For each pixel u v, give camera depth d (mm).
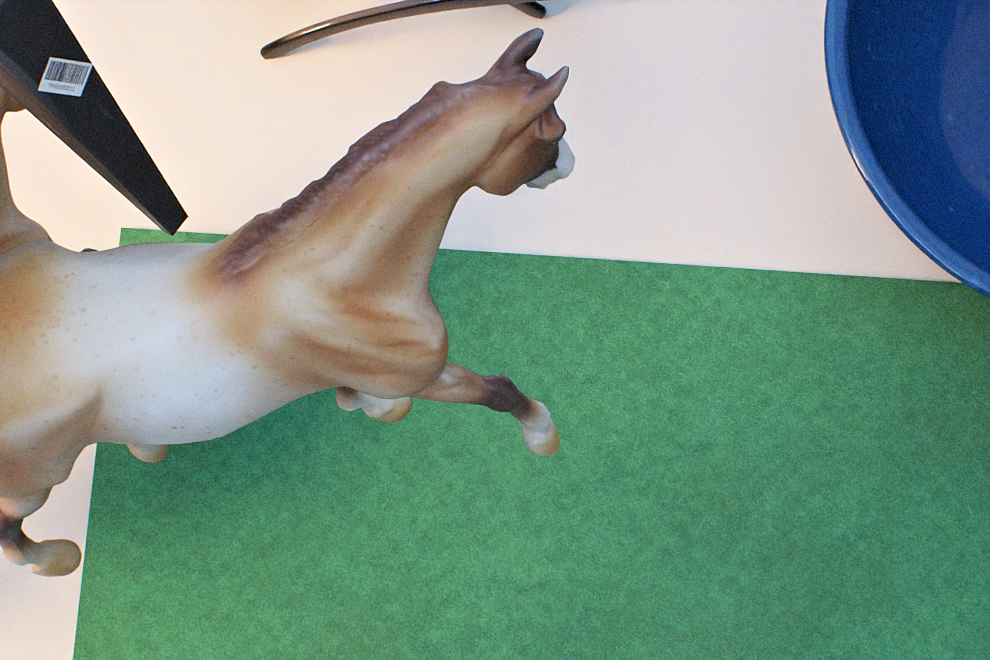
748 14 796
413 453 750
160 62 788
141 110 784
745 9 796
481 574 739
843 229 775
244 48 790
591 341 760
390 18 764
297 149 780
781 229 775
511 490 747
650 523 744
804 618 737
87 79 487
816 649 734
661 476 748
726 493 747
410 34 792
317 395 754
